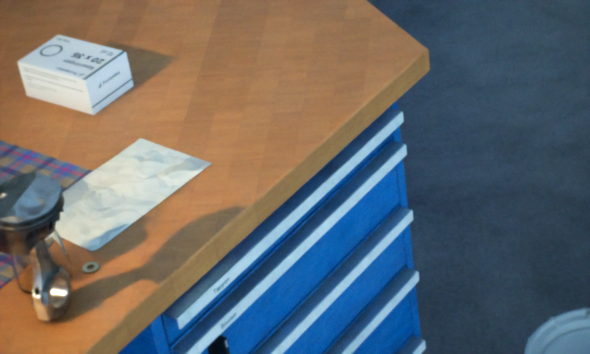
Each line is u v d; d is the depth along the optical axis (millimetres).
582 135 3306
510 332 2739
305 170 1784
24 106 1987
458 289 2875
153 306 1584
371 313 2095
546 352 2357
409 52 1975
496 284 2873
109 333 1528
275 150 1799
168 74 2012
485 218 3074
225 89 1953
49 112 1962
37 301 1521
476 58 3687
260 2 2174
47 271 1533
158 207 1721
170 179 1770
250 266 1805
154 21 2166
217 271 1726
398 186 2095
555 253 2935
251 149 1809
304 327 1914
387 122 1974
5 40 2178
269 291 1860
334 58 1989
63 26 2193
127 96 1972
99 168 1813
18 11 2264
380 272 2112
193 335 1718
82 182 1788
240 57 2028
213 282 1708
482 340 2730
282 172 1753
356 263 2003
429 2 4000
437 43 3785
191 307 1675
